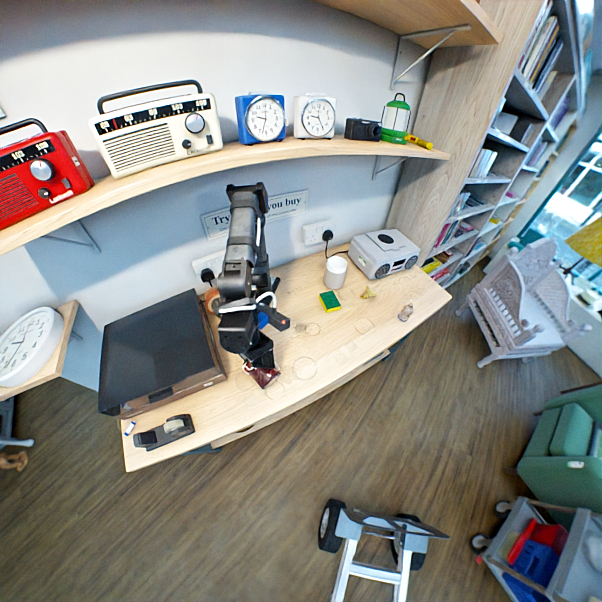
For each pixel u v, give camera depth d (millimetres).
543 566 334
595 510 350
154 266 597
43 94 186
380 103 523
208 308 683
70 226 367
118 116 217
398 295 786
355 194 802
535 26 202
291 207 706
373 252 779
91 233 413
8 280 331
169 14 199
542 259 1034
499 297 1171
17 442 748
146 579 519
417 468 916
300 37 312
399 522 573
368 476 920
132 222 464
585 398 658
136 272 572
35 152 179
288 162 575
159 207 481
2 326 377
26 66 148
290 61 350
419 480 869
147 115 238
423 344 1486
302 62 360
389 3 234
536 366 1245
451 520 695
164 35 220
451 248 1382
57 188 230
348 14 294
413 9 237
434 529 509
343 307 748
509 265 1078
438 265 1158
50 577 418
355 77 431
